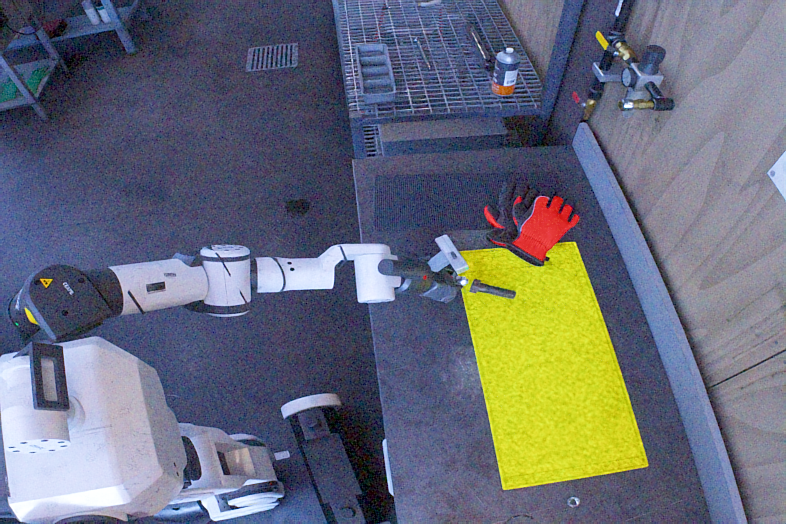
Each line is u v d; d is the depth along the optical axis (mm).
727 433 931
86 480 535
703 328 1002
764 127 739
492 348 1129
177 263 835
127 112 2885
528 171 1407
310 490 1625
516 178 1390
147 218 2444
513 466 991
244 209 2461
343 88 2934
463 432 1035
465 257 1255
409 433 1036
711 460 920
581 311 1174
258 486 1170
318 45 3186
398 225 1310
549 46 1582
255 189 2527
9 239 2396
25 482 521
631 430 1022
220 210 2461
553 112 1584
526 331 1150
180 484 653
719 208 901
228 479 1009
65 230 2417
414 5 1868
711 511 913
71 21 3137
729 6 739
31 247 2365
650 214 1165
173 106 2894
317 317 2152
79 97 2995
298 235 2374
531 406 1058
